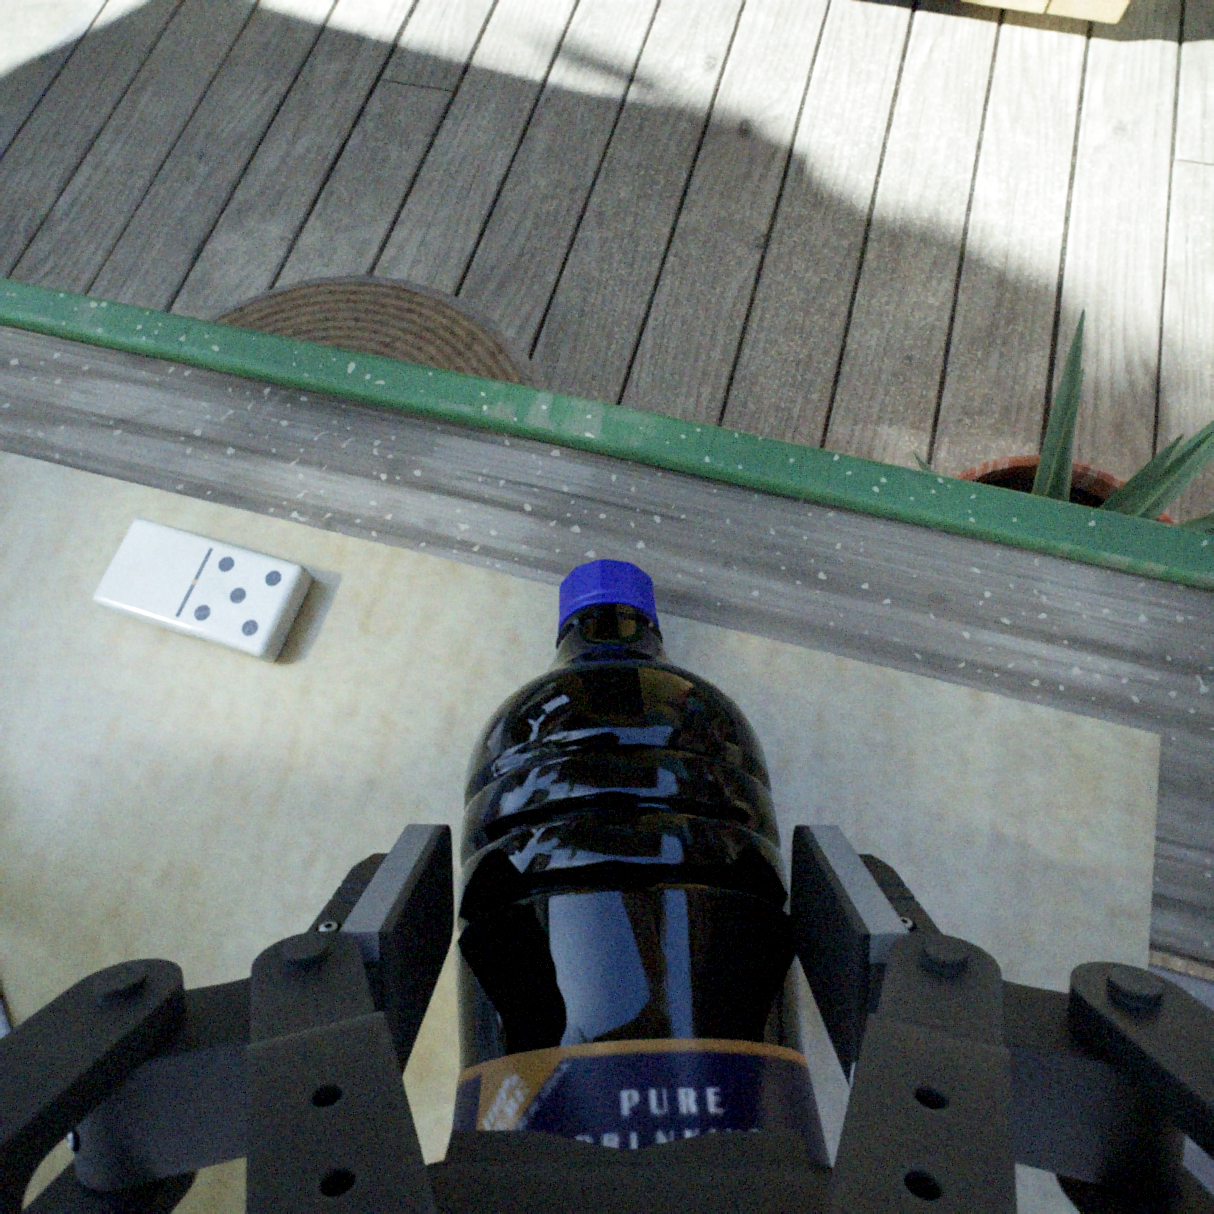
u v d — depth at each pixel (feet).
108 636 0.693
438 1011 0.583
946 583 0.680
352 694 0.666
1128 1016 0.266
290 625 0.679
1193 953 0.581
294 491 0.738
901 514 0.682
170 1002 0.277
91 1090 0.243
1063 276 3.703
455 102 4.227
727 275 3.770
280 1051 0.226
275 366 0.752
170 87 4.366
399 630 0.683
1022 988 0.308
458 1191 0.203
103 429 0.770
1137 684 0.645
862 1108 0.205
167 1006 0.276
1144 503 1.814
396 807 0.634
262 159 4.154
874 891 0.359
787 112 4.099
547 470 0.733
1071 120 3.996
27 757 0.660
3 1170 0.213
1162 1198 0.269
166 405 0.776
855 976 0.327
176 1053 0.271
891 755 0.630
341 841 0.627
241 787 0.644
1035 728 0.632
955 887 0.596
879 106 4.083
